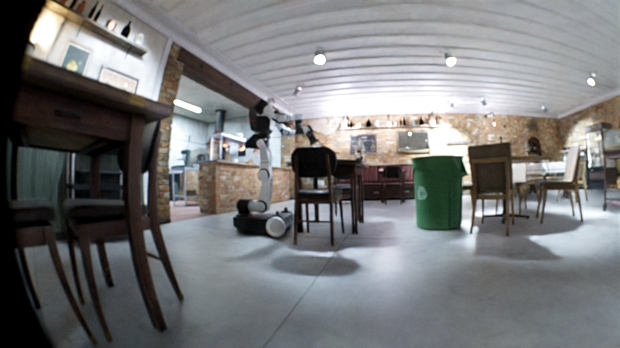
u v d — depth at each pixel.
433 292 0.926
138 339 0.300
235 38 2.546
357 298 0.916
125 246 1.010
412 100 5.826
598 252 0.840
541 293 0.691
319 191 1.915
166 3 1.373
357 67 3.960
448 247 1.601
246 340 0.534
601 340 0.258
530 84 4.145
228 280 0.975
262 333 0.594
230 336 0.532
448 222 2.175
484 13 2.184
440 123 6.427
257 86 4.317
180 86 3.900
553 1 1.541
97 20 0.606
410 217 3.098
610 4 1.004
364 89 5.029
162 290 0.672
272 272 1.171
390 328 0.674
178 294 0.646
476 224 2.302
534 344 0.414
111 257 0.739
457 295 0.863
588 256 0.851
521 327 0.523
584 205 2.363
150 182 0.611
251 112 2.240
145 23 1.365
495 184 1.870
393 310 0.800
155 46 1.670
